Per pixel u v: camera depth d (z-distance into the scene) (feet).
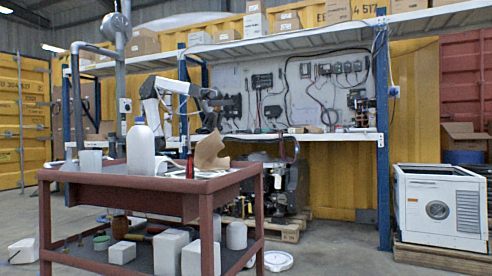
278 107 10.890
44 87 17.061
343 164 10.508
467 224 6.656
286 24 9.040
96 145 12.567
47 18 32.059
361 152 10.187
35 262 7.677
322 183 10.889
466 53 12.562
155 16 25.742
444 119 12.836
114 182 3.309
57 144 16.724
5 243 9.103
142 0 26.409
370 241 8.560
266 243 8.594
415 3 7.687
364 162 10.151
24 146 16.209
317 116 10.507
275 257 7.319
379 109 7.881
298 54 10.763
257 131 9.522
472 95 12.414
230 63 11.956
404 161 9.733
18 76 15.724
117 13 9.677
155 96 4.671
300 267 7.048
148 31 11.815
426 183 6.983
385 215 7.865
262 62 11.366
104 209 12.764
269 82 11.115
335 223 10.256
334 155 10.575
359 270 6.837
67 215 11.953
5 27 28.438
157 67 13.446
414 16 7.495
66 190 13.480
